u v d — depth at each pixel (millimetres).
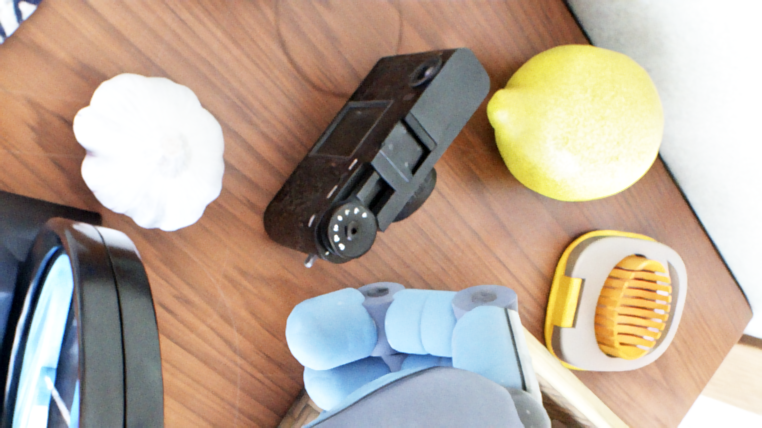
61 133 303
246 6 324
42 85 295
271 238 361
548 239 454
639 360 511
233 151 341
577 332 471
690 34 376
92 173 287
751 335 636
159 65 314
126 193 289
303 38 341
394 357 163
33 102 295
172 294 347
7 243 274
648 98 369
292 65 342
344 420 102
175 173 288
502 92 361
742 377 696
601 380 520
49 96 297
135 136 279
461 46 383
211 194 310
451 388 105
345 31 350
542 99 358
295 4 334
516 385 118
